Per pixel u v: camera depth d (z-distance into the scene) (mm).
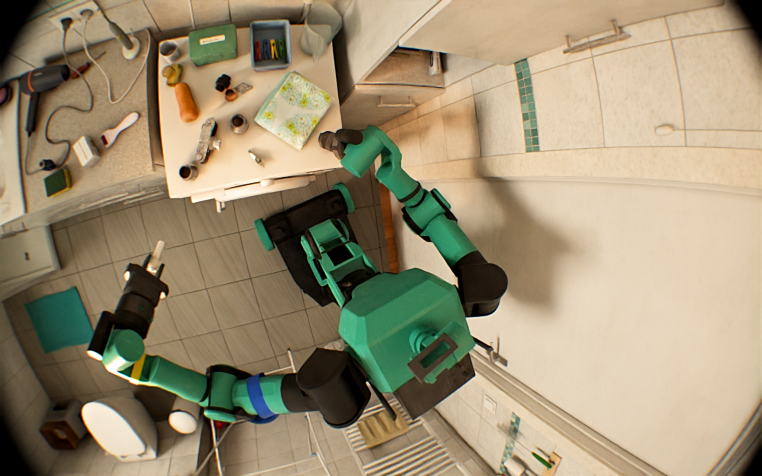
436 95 1024
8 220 373
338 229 1125
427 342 493
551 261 834
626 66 395
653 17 282
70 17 271
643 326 544
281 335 1748
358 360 536
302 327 1804
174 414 1241
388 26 566
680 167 353
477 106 871
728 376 298
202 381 492
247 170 769
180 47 588
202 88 655
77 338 1084
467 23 450
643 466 472
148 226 1277
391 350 524
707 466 282
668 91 331
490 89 794
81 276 1089
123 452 928
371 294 627
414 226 761
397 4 504
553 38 483
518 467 915
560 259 798
